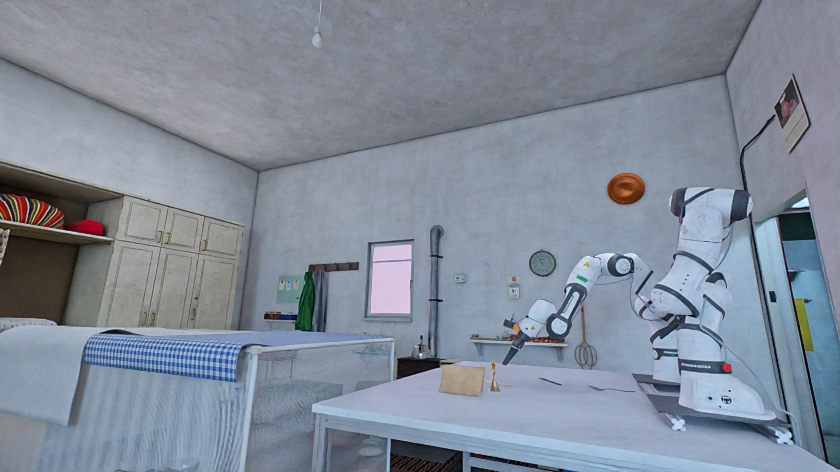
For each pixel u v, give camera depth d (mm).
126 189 4052
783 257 2818
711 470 785
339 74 3364
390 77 3389
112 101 3890
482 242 3886
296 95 3698
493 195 3944
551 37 2876
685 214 1269
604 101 3651
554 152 3758
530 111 3889
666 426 1060
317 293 4532
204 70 3357
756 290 2860
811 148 2098
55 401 1685
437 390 1505
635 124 3484
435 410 1175
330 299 4581
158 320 3660
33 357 1835
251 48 3066
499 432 970
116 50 3136
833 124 1899
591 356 3229
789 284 2771
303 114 4041
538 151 3832
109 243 3397
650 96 3479
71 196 3516
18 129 3337
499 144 4038
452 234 4054
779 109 2389
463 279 3857
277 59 3189
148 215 3651
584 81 3391
